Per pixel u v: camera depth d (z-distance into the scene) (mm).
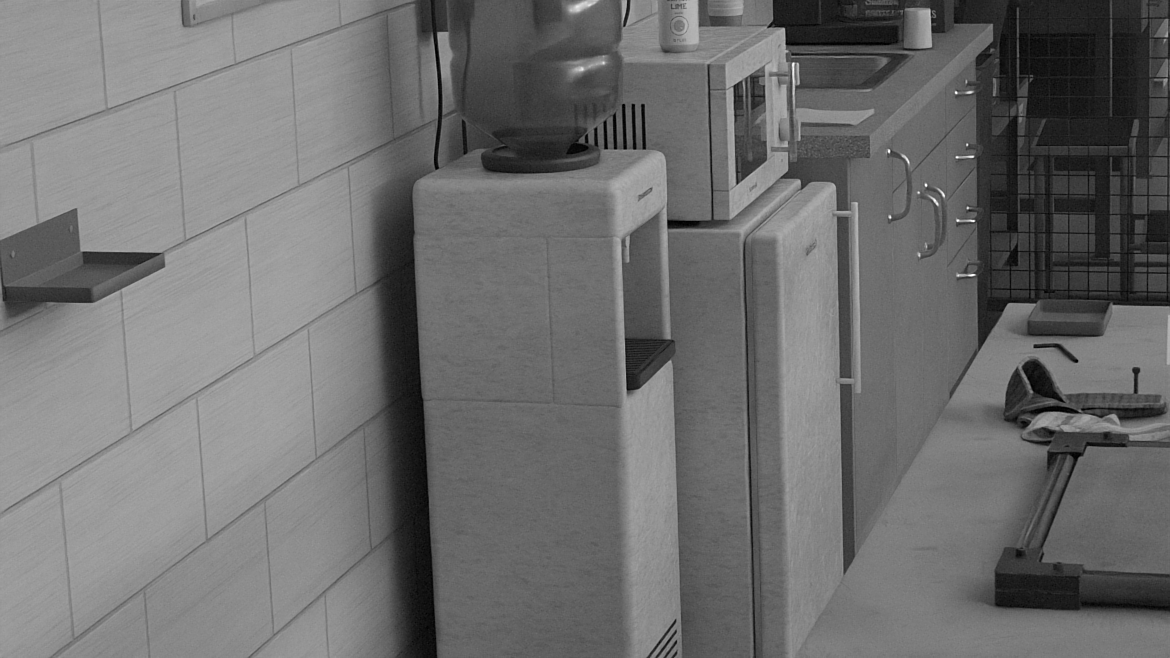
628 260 4448
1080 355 3588
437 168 4528
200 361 3733
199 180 3715
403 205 4488
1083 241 8569
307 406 4109
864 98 5411
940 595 2680
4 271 3189
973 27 6416
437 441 4379
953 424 3285
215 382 3783
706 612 4701
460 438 4367
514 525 4376
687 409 4629
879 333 5351
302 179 4068
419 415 4587
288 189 4017
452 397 4356
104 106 3434
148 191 3563
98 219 3426
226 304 3812
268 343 3959
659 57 4573
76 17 3354
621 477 4313
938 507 2962
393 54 4425
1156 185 9438
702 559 4682
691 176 4547
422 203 4296
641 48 4694
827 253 4897
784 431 4597
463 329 4325
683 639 4724
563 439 4322
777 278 4538
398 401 4488
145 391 3569
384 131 4394
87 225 3397
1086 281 8013
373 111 4345
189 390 3701
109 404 3469
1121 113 9672
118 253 3359
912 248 5699
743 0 6798
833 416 4988
